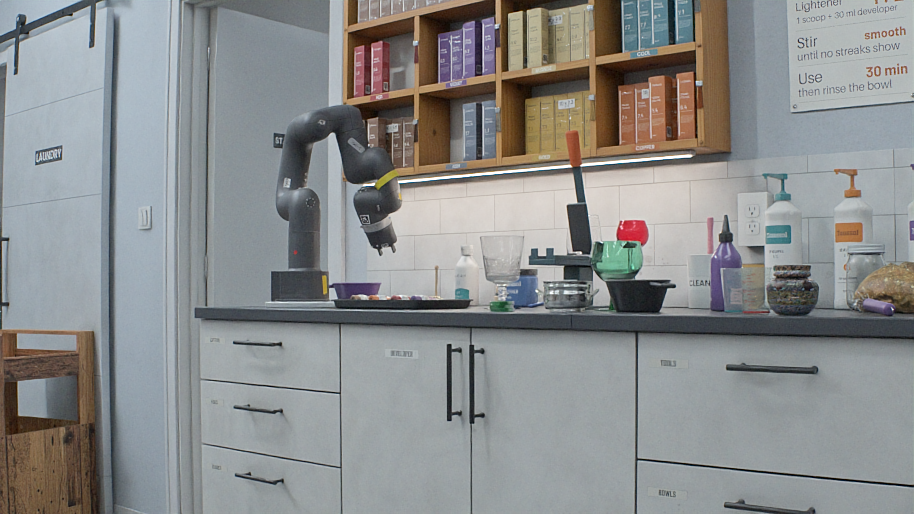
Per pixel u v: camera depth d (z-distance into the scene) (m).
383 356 2.329
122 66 4.207
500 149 2.737
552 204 2.788
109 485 4.197
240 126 4.093
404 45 3.144
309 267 2.632
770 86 2.390
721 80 2.420
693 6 2.390
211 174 3.998
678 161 2.551
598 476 1.961
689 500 1.835
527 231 2.842
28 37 4.791
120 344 4.197
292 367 2.531
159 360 4.007
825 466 1.671
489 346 2.133
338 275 3.309
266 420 2.597
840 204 2.154
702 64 2.355
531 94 2.831
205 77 4.006
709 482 1.810
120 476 4.208
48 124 4.502
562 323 1.995
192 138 3.950
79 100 4.318
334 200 3.331
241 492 2.667
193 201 3.955
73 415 4.340
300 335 2.512
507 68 2.755
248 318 2.616
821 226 2.303
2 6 5.003
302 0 4.681
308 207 2.629
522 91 2.802
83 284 4.277
